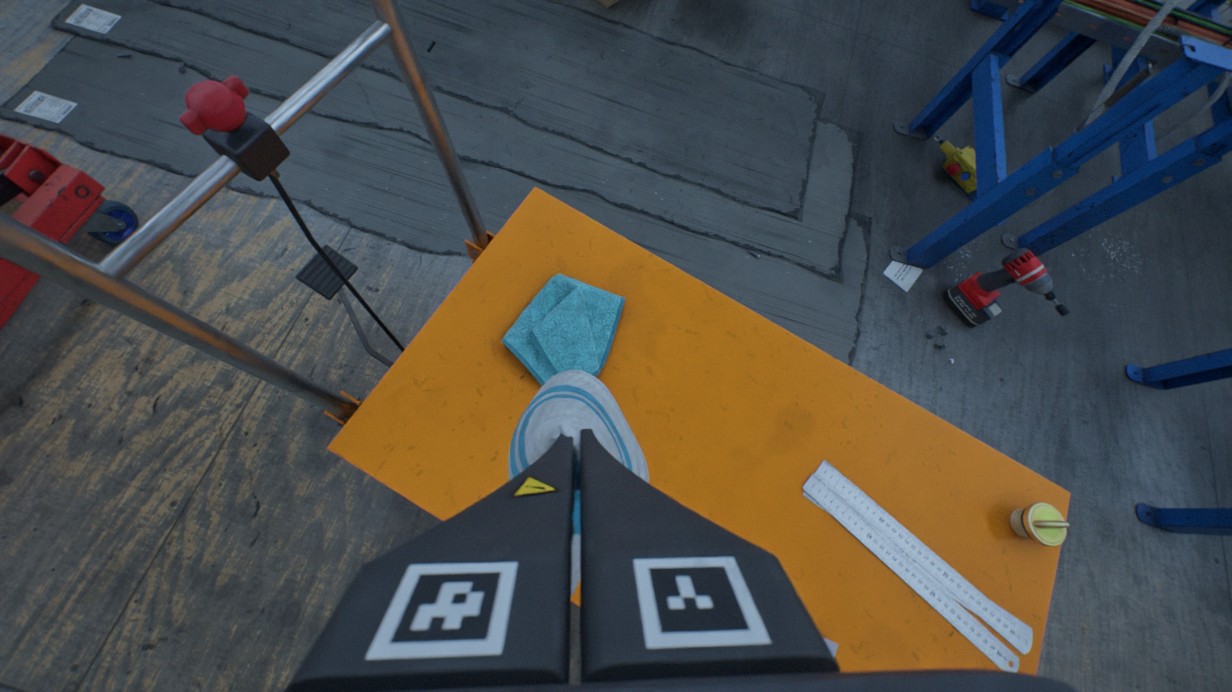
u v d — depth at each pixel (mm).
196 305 1123
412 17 1470
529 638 69
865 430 664
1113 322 1442
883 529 622
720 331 685
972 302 1322
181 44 1337
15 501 958
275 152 455
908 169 1535
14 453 983
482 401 612
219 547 976
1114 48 1379
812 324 1308
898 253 1422
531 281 673
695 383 655
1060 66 1647
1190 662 1147
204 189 427
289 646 938
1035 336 1391
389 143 1323
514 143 1371
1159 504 1269
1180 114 1791
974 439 680
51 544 943
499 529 94
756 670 68
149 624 922
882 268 1400
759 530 603
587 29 1547
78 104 1244
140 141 1233
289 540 995
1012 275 1206
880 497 636
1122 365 1396
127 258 400
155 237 410
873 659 572
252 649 929
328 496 1030
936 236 1310
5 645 885
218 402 1062
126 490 987
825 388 677
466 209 795
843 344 1300
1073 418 1320
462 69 1428
